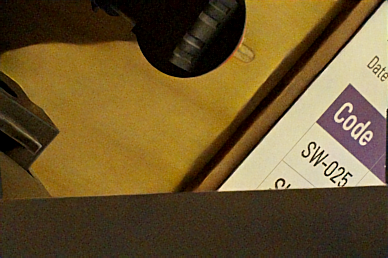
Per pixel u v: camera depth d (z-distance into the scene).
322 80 0.322
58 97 0.285
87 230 0.057
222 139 0.321
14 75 0.275
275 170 0.331
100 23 0.280
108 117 0.296
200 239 0.055
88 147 0.298
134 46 0.289
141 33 0.257
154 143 0.309
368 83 0.332
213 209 0.059
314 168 0.339
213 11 0.252
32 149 0.222
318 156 0.337
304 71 0.318
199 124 0.313
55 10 0.272
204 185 0.321
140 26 0.258
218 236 0.055
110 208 0.060
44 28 0.273
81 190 0.304
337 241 0.054
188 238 0.055
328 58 0.320
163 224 0.057
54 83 0.282
